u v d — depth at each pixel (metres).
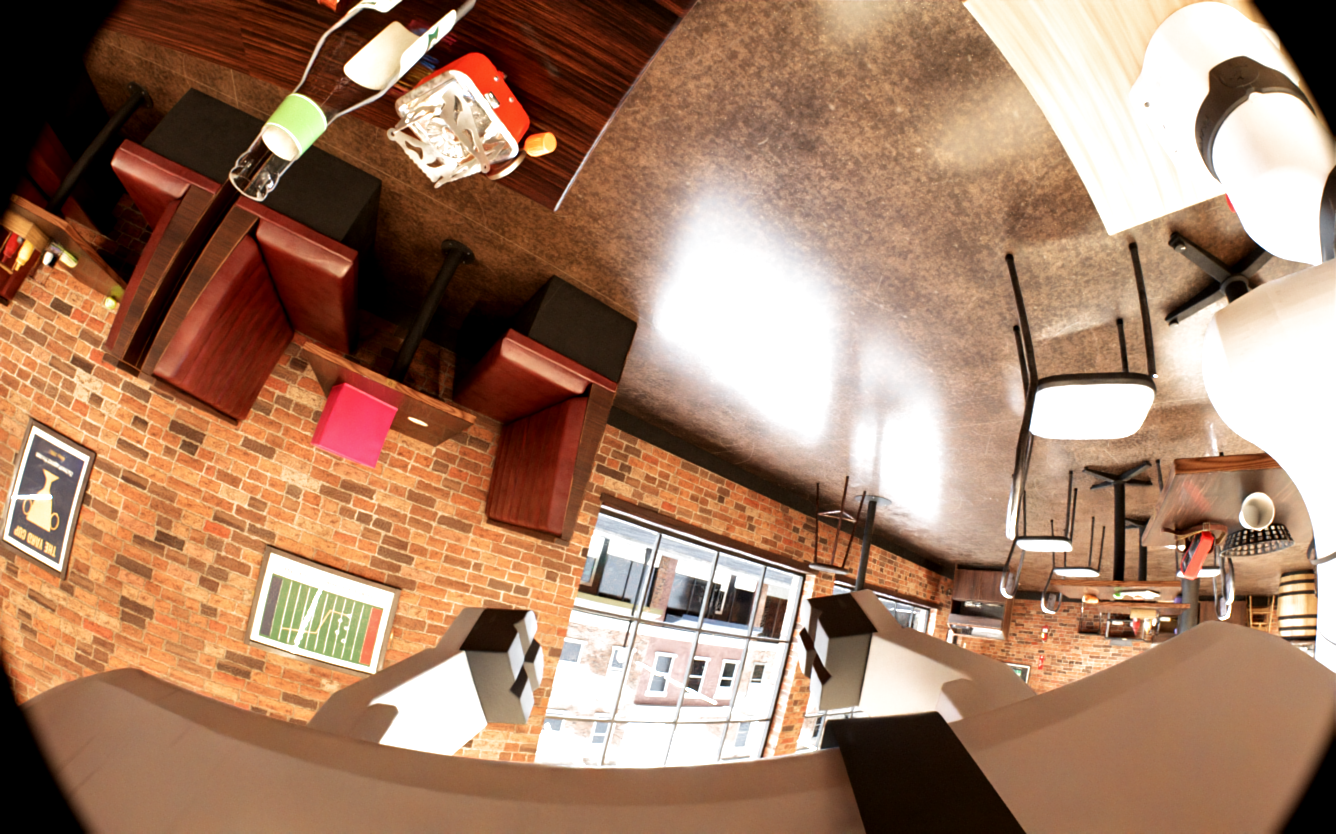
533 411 2.424
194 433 1.721
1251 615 4.075
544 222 1.615
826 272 1.524
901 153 0.989
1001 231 1.092
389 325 2.488
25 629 0.846
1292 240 0.144
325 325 1.910
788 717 4.371
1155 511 0.826
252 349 1.597
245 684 1.727
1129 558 3.883
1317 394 0.117
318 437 1.570
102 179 1.103
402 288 2.357
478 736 2.547
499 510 2.473
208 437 1.774
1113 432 1.072
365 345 2.392
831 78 0.856
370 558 2.316
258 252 1.213
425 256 1.988
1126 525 2.957
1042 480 2.639
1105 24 0.226
